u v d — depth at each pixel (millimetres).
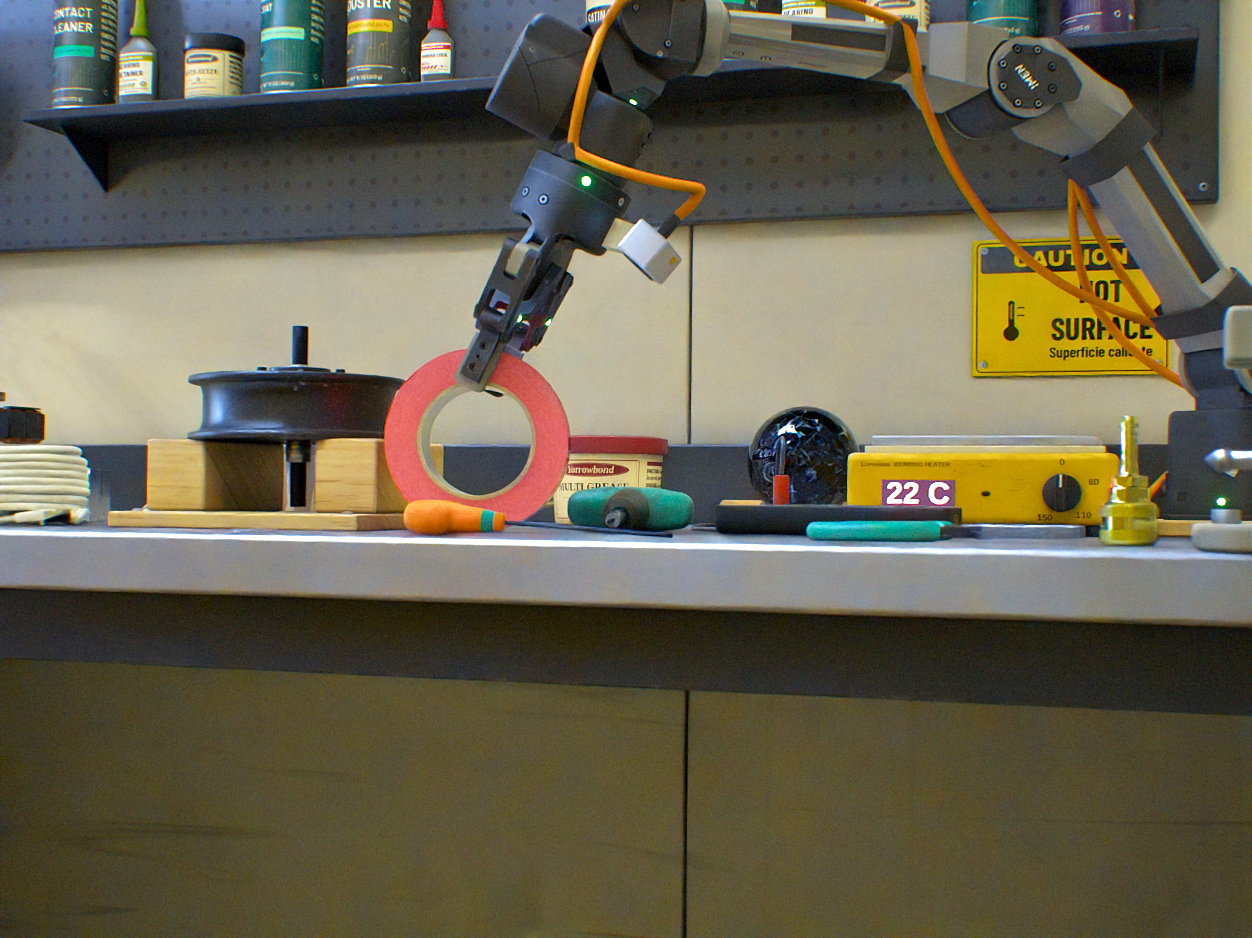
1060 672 912
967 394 1584
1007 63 1192
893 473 1258
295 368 1248
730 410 1654
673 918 1661
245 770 1810
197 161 1816
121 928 1853
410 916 1748
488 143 1713
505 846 1717
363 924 1764
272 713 1801
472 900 1727
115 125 1771
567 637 998
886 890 1598
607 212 1139
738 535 1153
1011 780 1565
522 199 1141
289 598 1055
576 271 1706
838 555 912
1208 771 1512
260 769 1804
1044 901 1554
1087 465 1215
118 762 1858
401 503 1224
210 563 1030
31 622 1113
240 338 1822
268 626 1059
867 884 1604
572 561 958
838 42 1182
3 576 1075
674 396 1672
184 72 1823
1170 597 859
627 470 1464
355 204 1757
